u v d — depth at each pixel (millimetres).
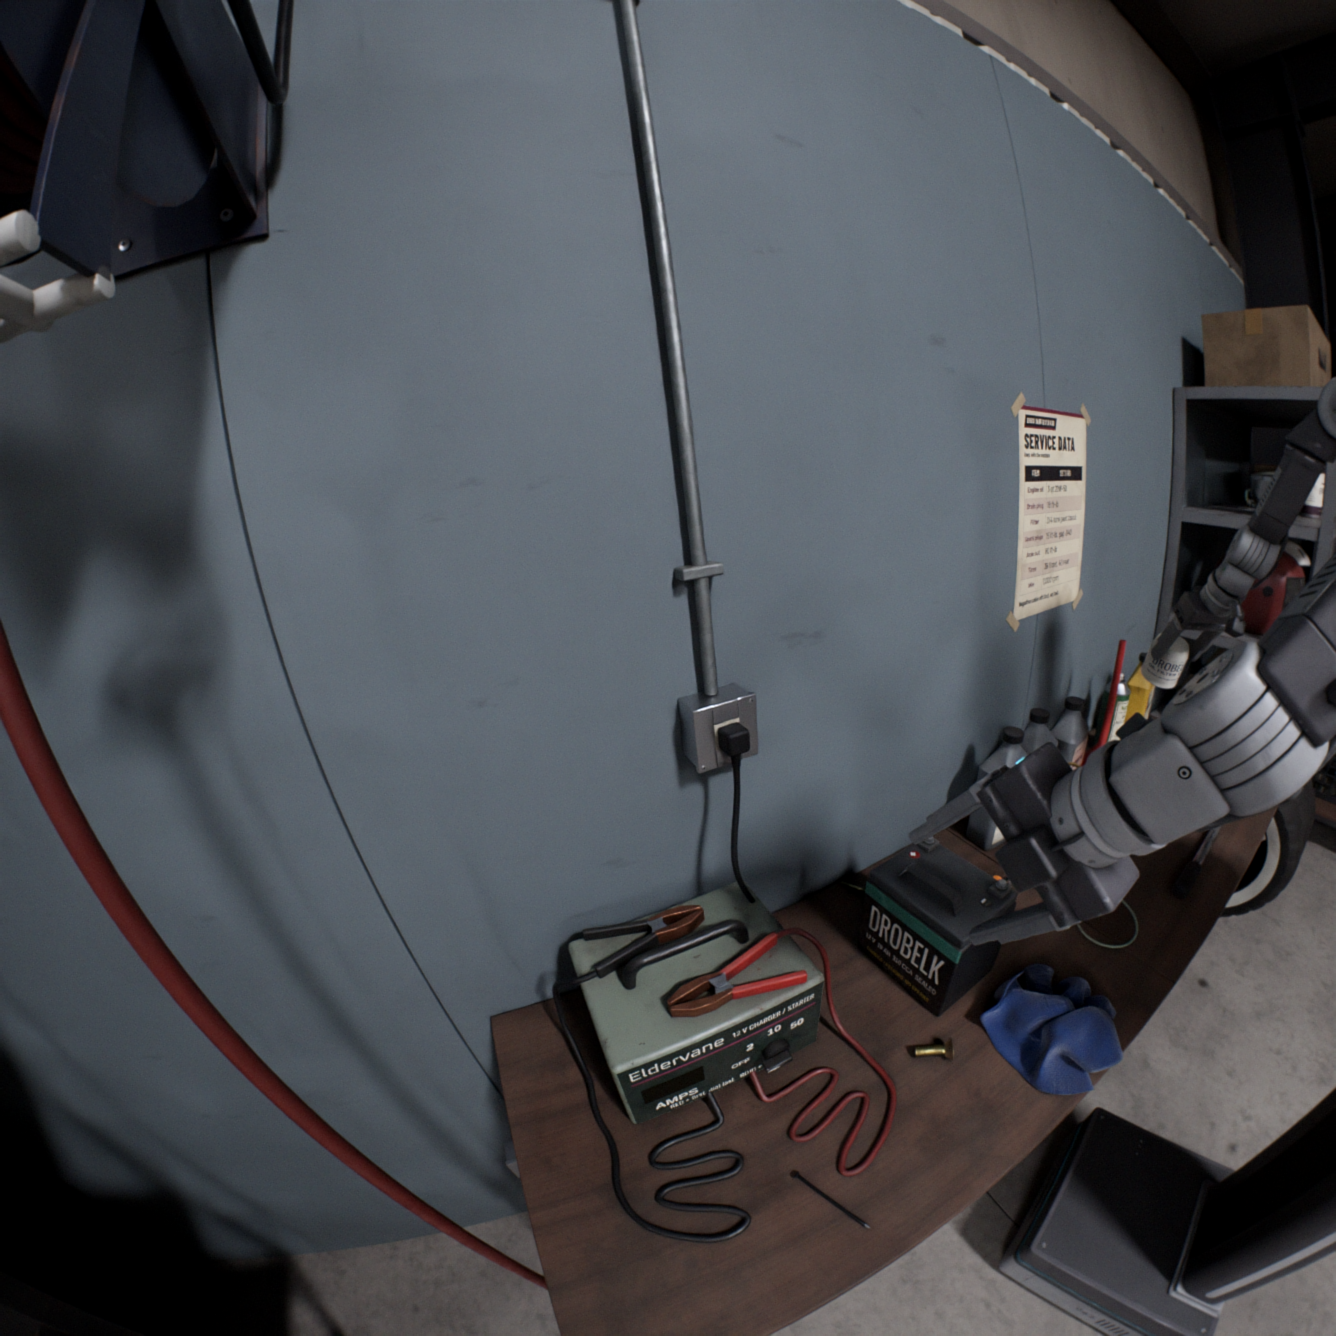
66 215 97
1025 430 746
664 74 396
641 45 374
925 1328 530
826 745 748
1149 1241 429
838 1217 357
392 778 523
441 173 366
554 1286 313
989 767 818
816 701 715
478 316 428
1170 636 664
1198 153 1011
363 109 312
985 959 573
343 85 294
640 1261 339
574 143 398
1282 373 704
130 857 417
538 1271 753
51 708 349
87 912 401
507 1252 794
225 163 237
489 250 410
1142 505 998
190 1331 408
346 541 444
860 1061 532
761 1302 288
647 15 360
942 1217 329
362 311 387
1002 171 589
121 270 271
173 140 170
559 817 614
